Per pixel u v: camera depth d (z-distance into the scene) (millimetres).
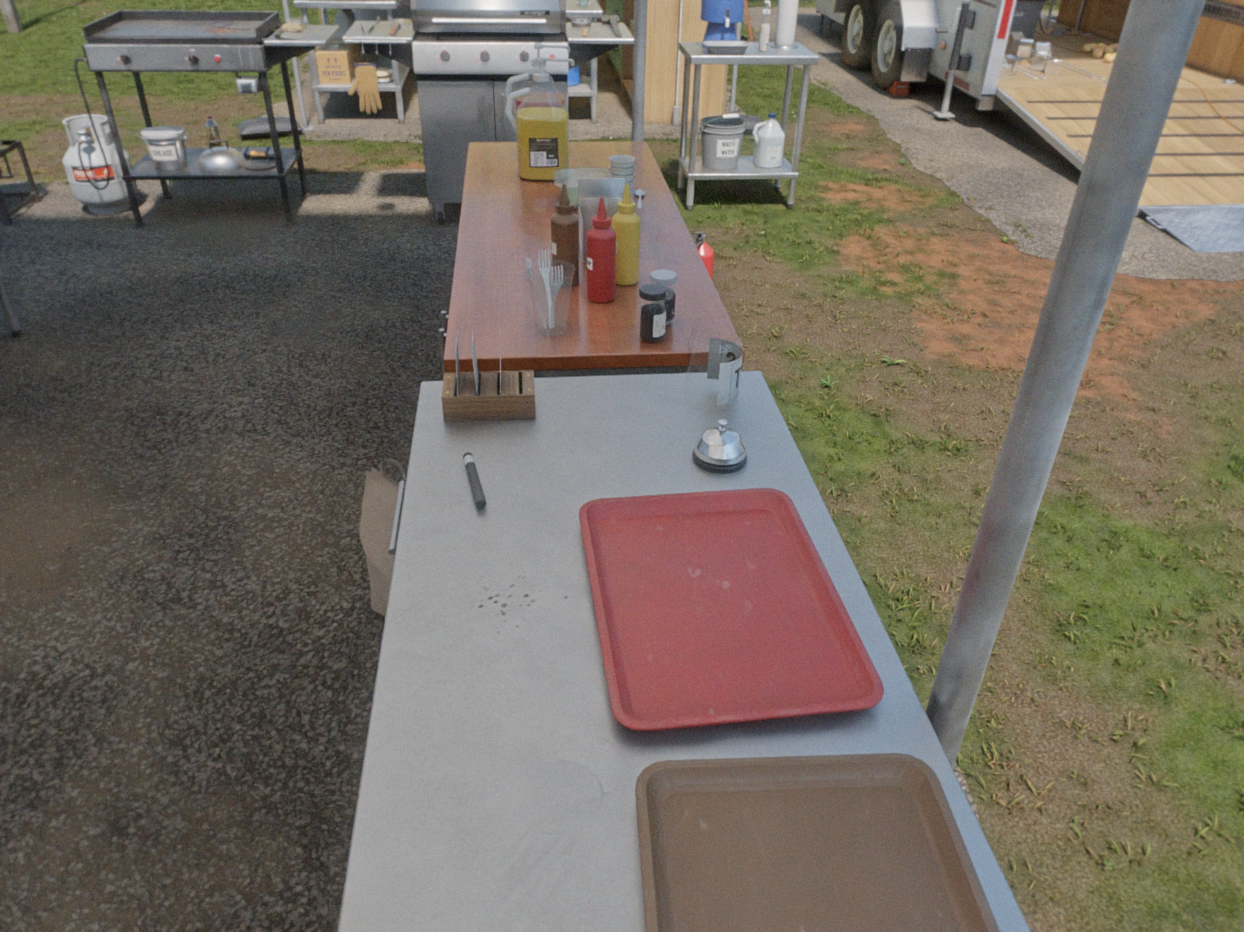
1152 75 685
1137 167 721
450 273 4332
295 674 2242
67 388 3362
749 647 1091
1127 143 712
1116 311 4150
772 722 1002
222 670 2248
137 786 1970
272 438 3115
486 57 4366
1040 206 5356
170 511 2768
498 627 1114
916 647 2370
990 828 1935
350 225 4836
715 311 1932
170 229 4727
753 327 3927
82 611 2406
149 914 1738
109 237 4616
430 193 4721
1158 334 3960
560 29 4391
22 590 2467
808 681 1049
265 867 1822
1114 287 4381
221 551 2620
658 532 1270
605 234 1876
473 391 1497
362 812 898
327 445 3087
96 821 1898
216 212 4954
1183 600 2544
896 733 994
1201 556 2706
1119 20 8311
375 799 911
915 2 7265
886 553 2685
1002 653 2360
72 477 2902
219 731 2095
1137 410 3412
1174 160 5734
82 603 2431
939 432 3251
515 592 1166
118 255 4423
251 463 2989
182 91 7254
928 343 3837
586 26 4704
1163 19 665
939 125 6888
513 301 1951
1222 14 7090
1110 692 2258
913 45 7282
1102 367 3692
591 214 2076
